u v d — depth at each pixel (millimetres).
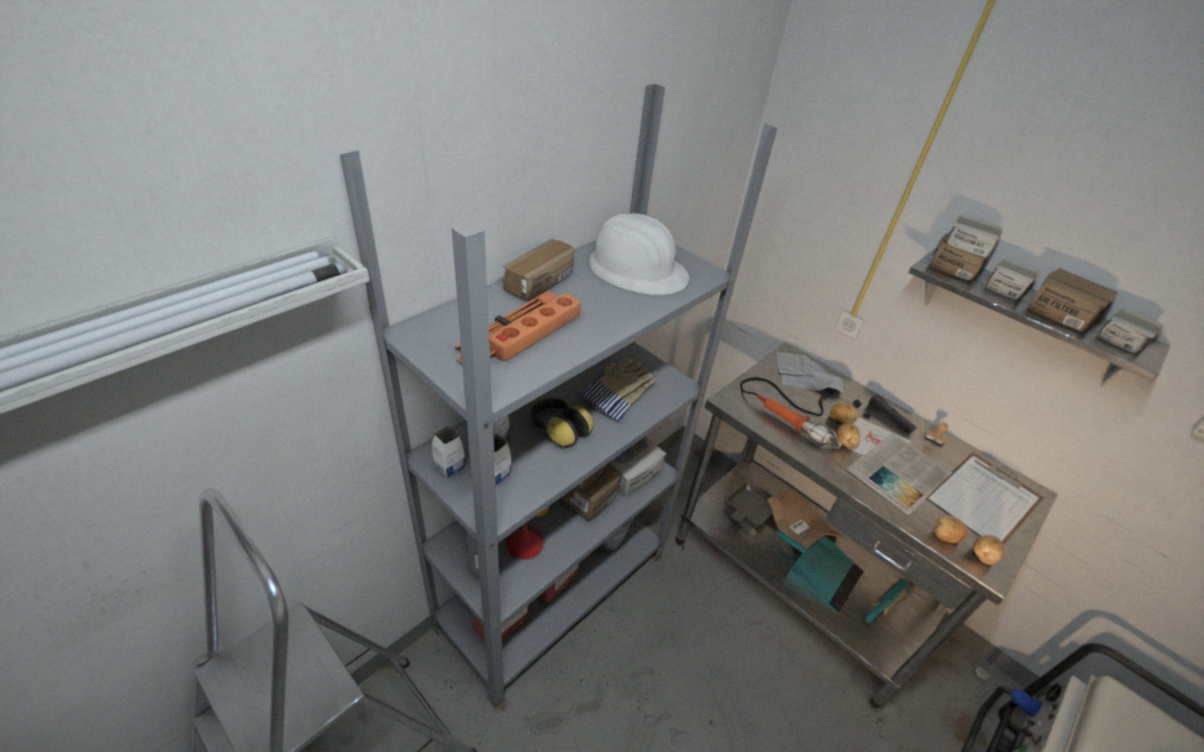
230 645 1564
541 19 1263
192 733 1531
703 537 2695
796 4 1848
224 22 886
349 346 1345
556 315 1397
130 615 1300
